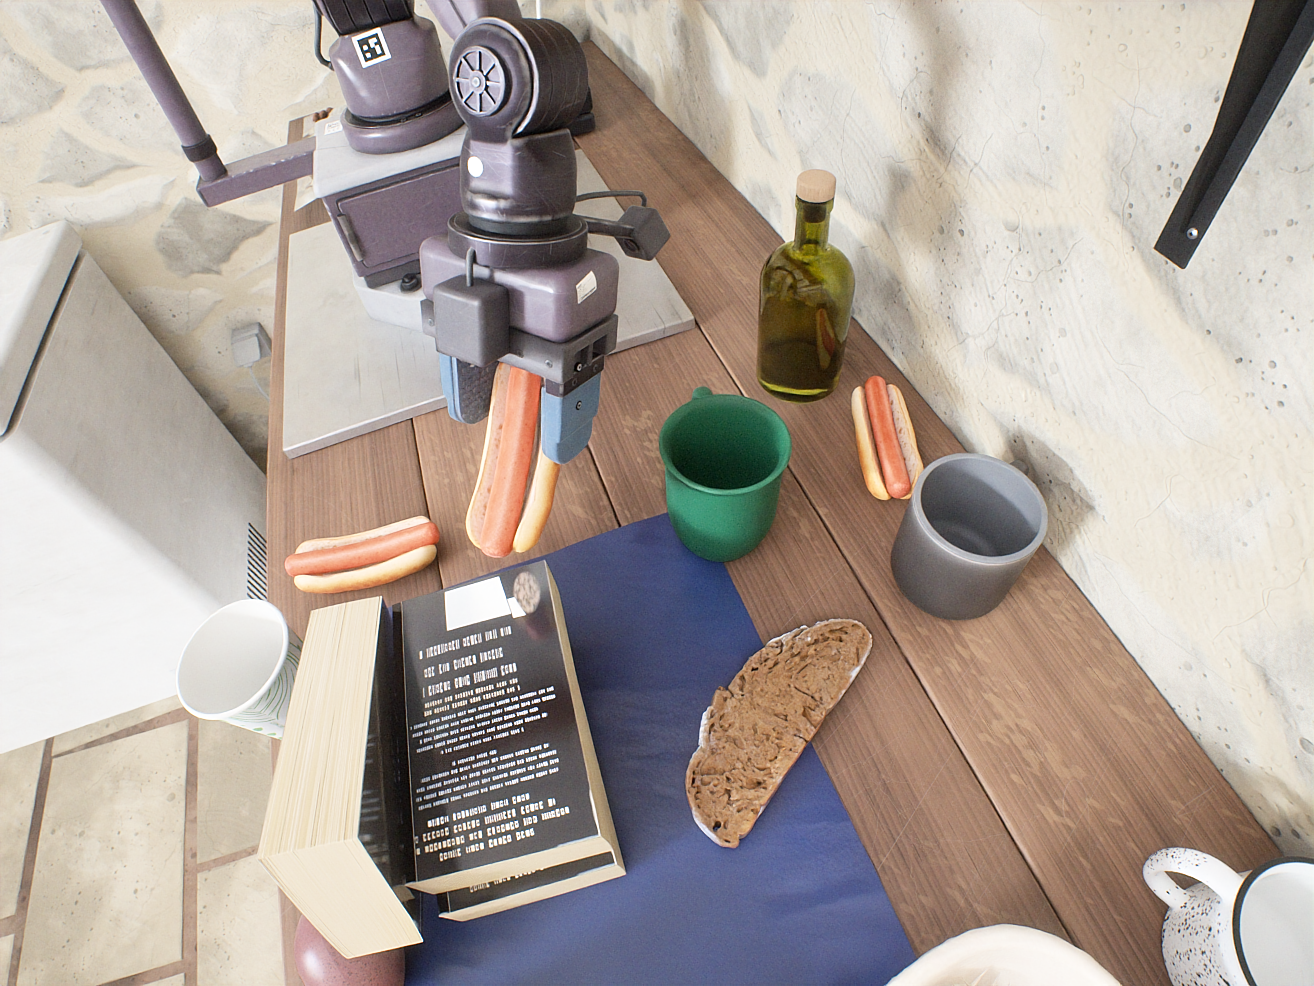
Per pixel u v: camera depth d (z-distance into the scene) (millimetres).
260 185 648
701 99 877
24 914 1174
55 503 933
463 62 266
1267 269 288
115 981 1097
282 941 393
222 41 1074
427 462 626
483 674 393
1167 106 307
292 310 774
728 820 402
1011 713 439
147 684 1331
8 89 1001
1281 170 268
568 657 413
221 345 1502
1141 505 410
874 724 446
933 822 404
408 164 608
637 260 759
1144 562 421
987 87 416
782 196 757
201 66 1090
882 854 397
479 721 376
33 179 1111
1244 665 365
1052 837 390
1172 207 324
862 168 587
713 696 456
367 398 665
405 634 418
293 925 399
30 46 972
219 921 1150
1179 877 366
